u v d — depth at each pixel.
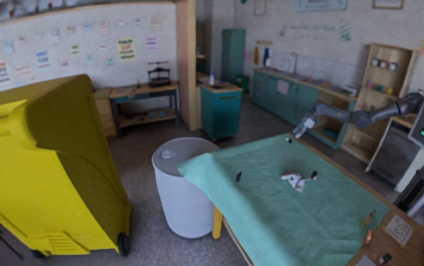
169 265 1.098
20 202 0.639
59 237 0.812
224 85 2.521
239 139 2.790
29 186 0.619
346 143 2.553
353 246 0.446
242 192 0.703
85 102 0.891
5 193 0.584
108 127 2.520
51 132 0.544
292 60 3.556
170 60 3.004
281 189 0.720
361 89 2.076
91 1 3.740
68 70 2.303
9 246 0.808
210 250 1.230
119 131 2.686
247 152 0.972
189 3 2.031
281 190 0.715
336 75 2.683
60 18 1.879
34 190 0.638
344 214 0.572
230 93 2.361
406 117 1.518
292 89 3.126
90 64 2.436
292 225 0.557
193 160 0.991
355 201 0.623
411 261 0.339
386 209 0.555
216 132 2.569
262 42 4.284
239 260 1.153
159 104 3.309
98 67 2.520
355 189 0.686
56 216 0.756
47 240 0.793
